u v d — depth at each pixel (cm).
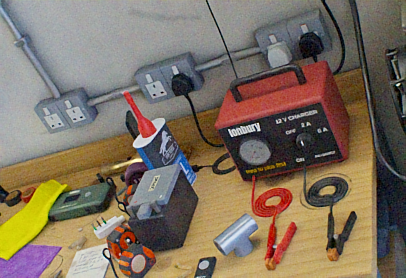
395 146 147.5
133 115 160.1
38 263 141.9
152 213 121.0
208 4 132.1
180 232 123.3
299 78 119.8
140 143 131.0
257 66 143.0
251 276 107.5
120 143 162.5
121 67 151.9
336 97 124.2
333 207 112.7
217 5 136.0
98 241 138.7
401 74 110.4
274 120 118.5
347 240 104.3
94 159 168.2
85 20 146.1
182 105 154.6
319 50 129.4
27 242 151.4
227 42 141.0
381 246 137.6
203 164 145.7
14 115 169.6
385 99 140.6
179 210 125.1
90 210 148.6
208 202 131.9
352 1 124.8
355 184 115.2
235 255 113.9
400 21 128.8
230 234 110.3
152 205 119.4
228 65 144.6
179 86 142.9
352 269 98.5
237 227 110.9
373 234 104.0
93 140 168.5
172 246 123.4
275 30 132.0
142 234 123.3
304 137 117.7
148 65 149.1
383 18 129.2
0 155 180.4
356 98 138.3
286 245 109.0
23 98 165.2
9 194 176.3
